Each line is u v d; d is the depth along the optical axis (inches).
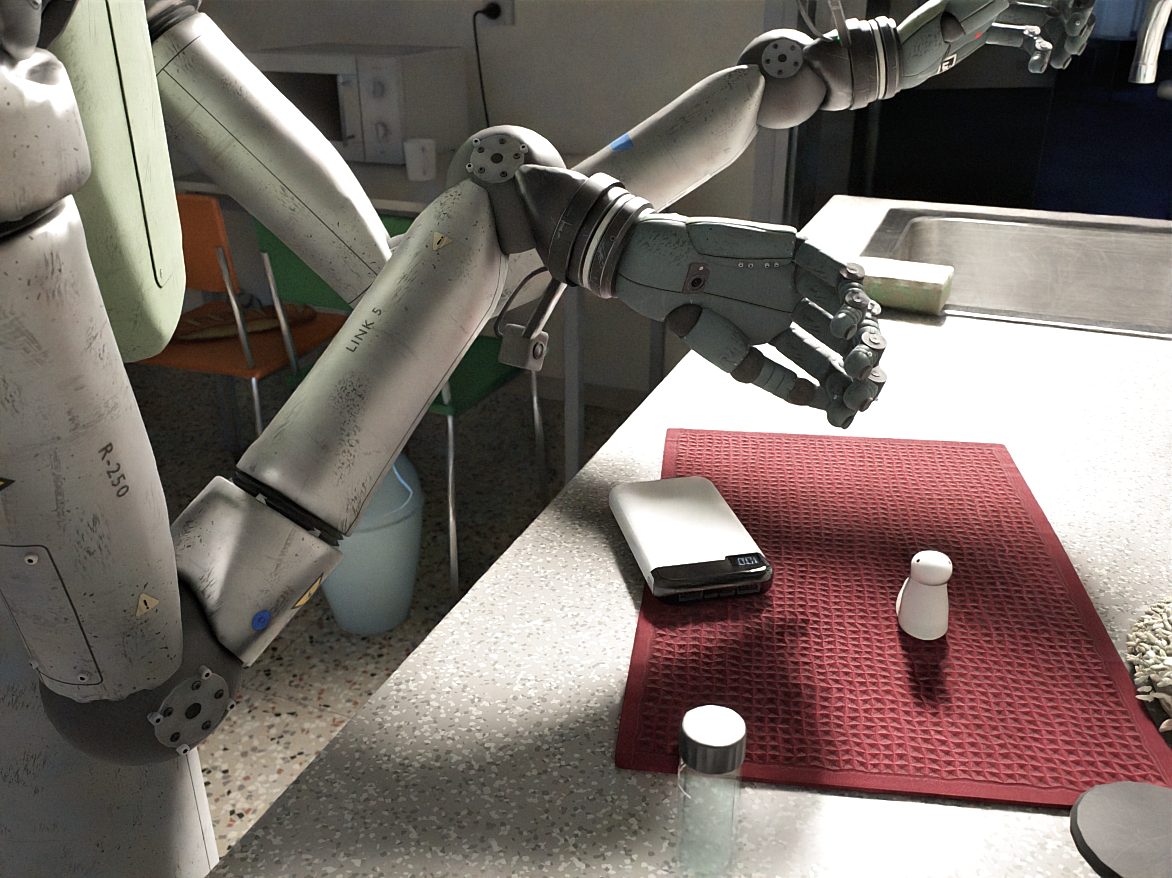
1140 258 54.17
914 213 57.72
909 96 147.95
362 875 16.21
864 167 167.09
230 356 88.60
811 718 19.39
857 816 17.32
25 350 15.25
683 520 24.85
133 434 17.62
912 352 37.68
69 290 15.60
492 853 16.61
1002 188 155.59
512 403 125.43
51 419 16.00
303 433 21.69
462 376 84.32
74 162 14.84
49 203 14.46
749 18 101.52
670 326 23.74
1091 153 285.14
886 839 16.87
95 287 16.47
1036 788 17.75
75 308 15.79
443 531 97.44
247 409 123.82
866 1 142.19
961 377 35.43
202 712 20.42
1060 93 411.06
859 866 16.37
